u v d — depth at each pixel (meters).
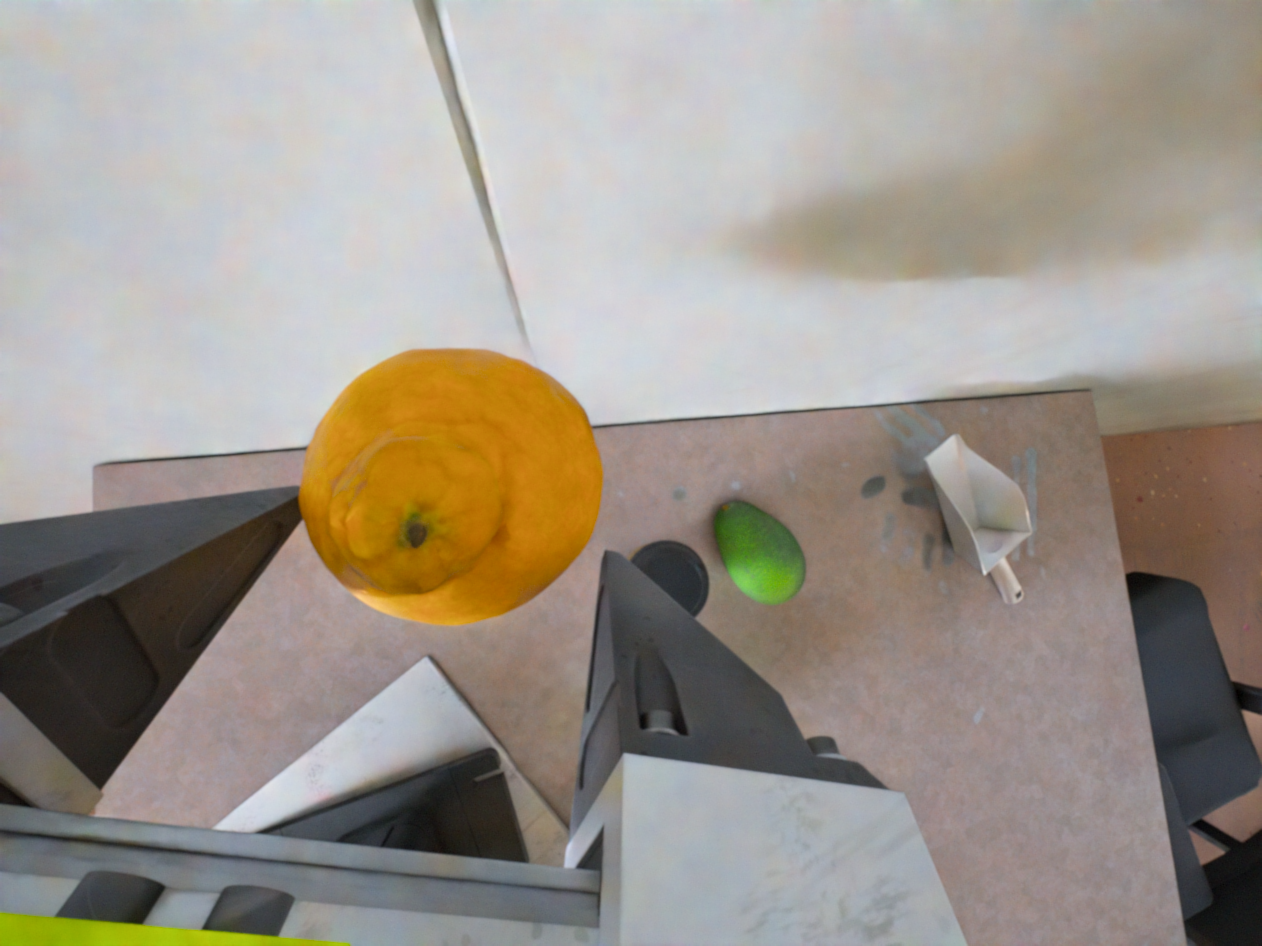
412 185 0.110
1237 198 0.150
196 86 0.081
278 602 0.399
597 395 0.331
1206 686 0.962
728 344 0.248
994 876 0.446
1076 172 0.129
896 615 0.459
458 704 0.398
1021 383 0.442
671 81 0.090
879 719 0.448
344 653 0.401
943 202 0.138
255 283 0.145
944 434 0.482
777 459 0.460
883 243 0.158
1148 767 0.474
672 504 0.444
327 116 0.090
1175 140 0.119
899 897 0.055
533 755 0.411
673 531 0.442
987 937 0.440
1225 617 1.548
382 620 0.407
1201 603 0.973
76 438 0.310
